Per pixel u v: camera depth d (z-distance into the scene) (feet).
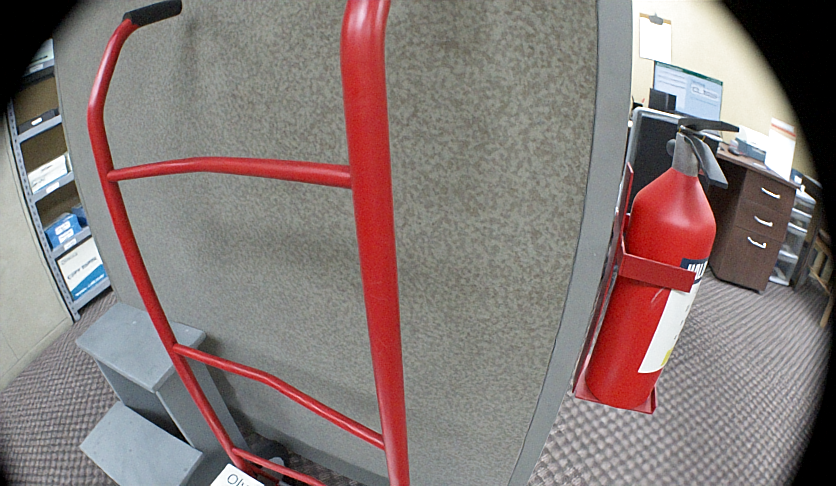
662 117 3.394
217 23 1.340
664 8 4.821
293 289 2.083
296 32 1.252
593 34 0.865
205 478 2.775
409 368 2.020
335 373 2.344
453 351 1.820
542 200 1.256
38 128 3.776
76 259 5.347
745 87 4.737
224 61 1.451
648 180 3.862
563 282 1.385
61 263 5.033
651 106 5.688
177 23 1.408
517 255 1.414
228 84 1.517
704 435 3.169
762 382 3.535
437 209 1.458
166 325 1.703
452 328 1.746
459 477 2.437
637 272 1.121
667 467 2.984
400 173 1.439
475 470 2.310
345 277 1.861
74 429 3.516
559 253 1.332
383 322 0.921
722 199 5.468
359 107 0.641
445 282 1.627
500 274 1.491
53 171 4.434
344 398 2.461
